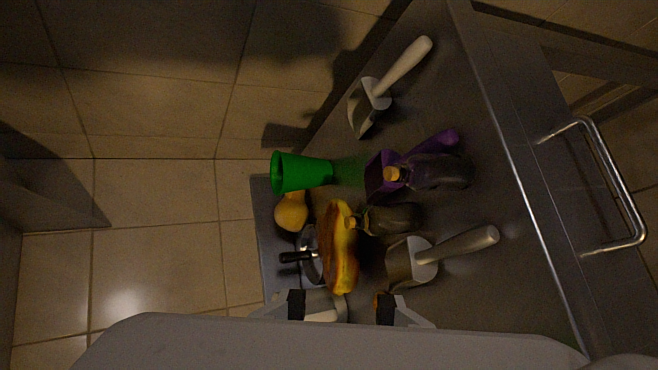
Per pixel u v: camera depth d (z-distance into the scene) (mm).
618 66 606
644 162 975
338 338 148
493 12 596
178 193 834
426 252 400
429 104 432
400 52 480
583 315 296
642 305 340
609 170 341
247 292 813
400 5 542
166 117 696
